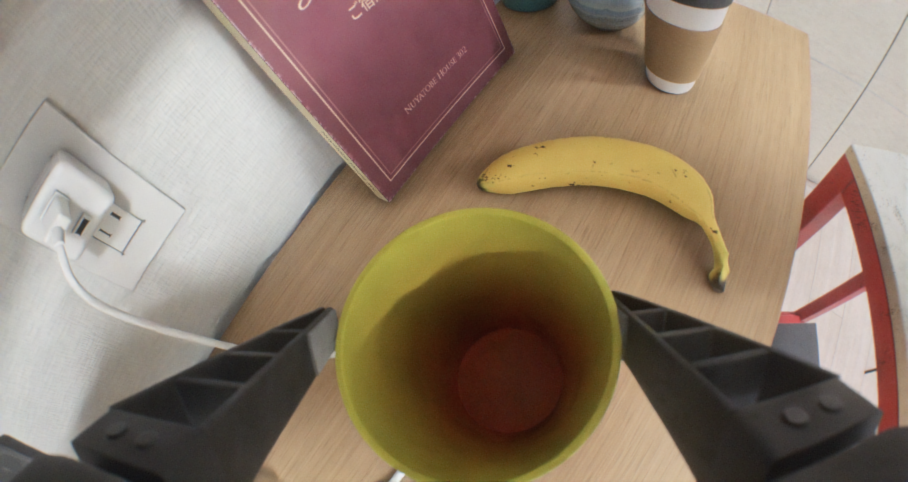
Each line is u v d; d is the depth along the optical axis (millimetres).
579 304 122
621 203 242
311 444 223
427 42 255
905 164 194
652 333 74
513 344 216
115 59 141
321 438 224
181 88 184
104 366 200
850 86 592
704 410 51
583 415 95
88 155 147
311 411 233
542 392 200
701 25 194
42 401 157
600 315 102
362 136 247
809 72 243
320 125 223
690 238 219
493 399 205
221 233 256
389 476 204
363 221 288
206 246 249
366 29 218
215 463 50
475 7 273
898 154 200
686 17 194
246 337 271
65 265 102
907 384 138
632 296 100
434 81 273
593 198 249
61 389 170
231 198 252
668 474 166
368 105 241
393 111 257
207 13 173
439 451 115
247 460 59
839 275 787
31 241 134
